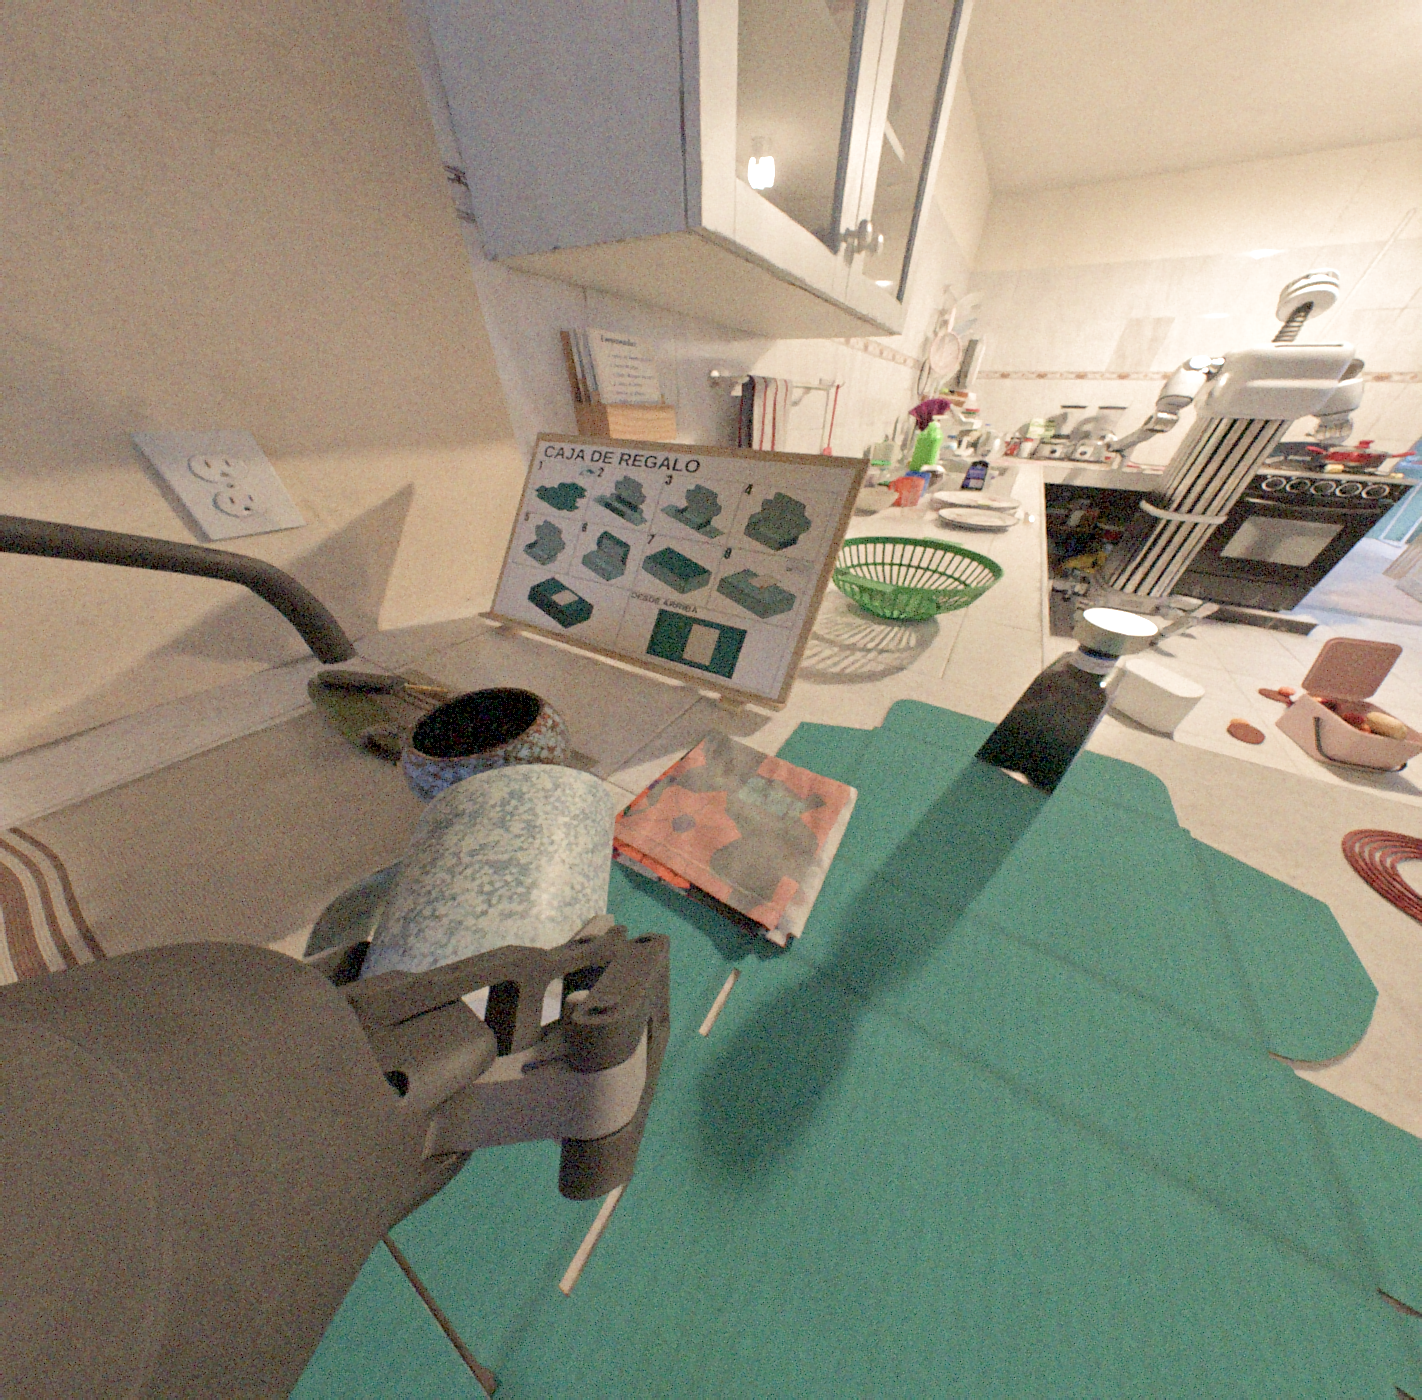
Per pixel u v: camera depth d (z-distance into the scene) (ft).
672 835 0.981
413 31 1.337
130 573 1.236
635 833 0.990
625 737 1.301
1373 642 4.901
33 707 1.177
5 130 0.908
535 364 1.993
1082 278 7.831
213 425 1.271
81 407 1.087
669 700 1.467
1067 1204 0.554
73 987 0.178
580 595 1.716
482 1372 0.452
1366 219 6.261
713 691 1.435
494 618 1.831
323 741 1.248
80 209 1.002
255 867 0.917
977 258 8.227
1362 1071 0.682
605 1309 0.481
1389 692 6.123
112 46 0.970
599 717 1.379
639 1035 0.279
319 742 1.244
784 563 1.402
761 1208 0.545
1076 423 8.899
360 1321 0.471
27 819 1.002
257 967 0.218
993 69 4.864
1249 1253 0.526
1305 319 5.261
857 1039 0.692
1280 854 1.017
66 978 0.186
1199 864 0.980
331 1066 0.198
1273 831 1.073
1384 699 5.965
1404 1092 0.662
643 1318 0.477
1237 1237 0.536
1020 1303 0.492
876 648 1.821
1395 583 10.268
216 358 1.235
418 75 1.377
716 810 1.043
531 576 1.819
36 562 1.107
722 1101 0.627
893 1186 0.563
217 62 1.082
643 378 2.347
